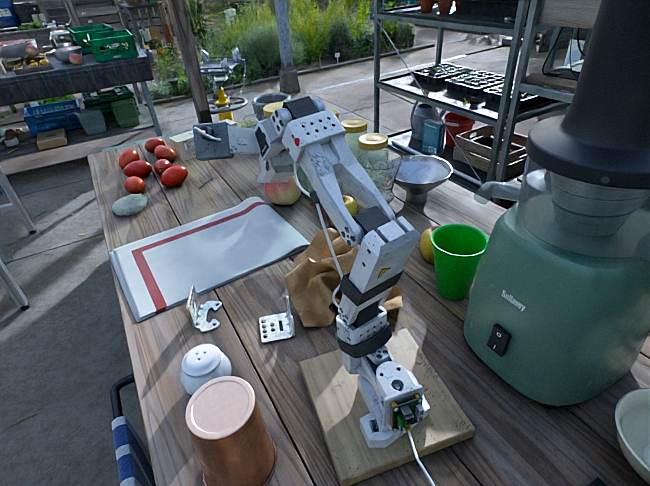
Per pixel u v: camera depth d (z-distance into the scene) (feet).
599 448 1.514
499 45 20.046
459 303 2.151
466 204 2.947
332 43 20.300
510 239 1.503
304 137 1.263
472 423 1.619
